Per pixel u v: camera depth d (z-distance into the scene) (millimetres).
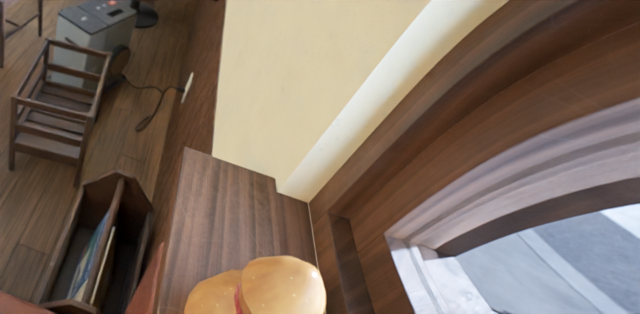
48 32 2441
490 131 250
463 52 263
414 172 292
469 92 261
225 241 347
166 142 1766
